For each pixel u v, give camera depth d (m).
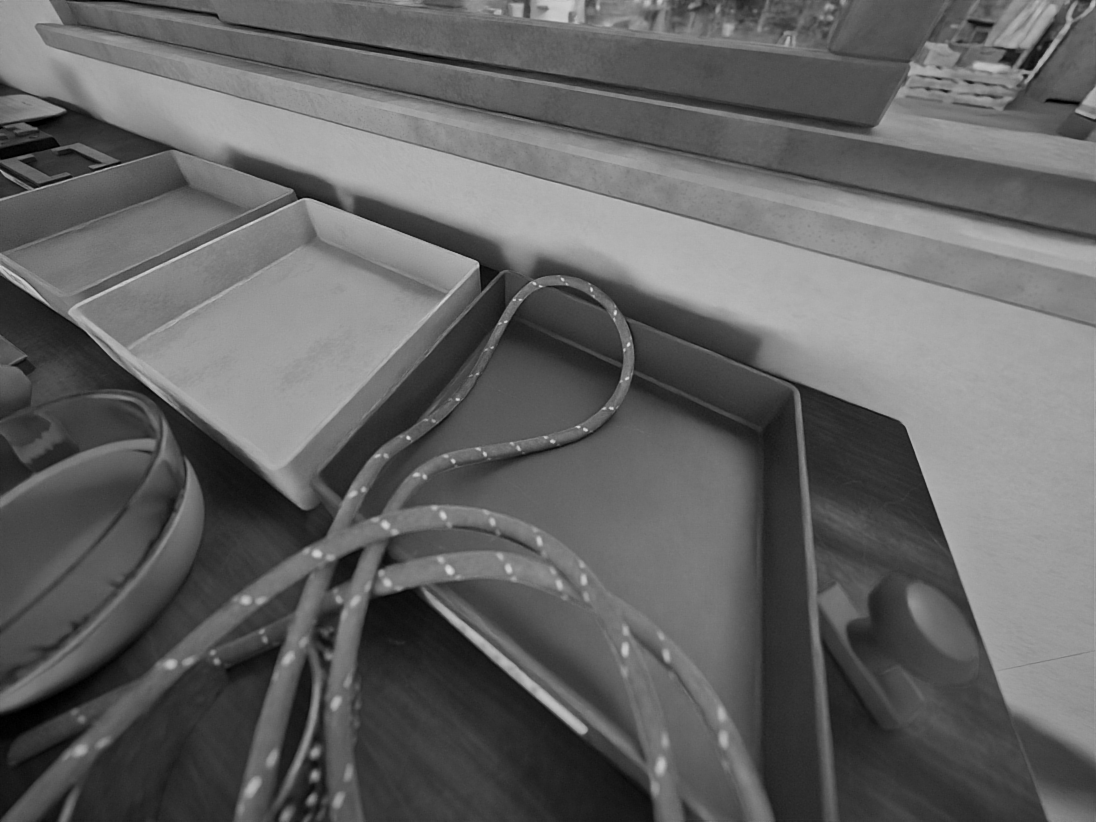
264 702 0.139
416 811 0.122
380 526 0.135
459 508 0.149
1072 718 0.311
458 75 0.282
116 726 0.103
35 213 0.335
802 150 0.207
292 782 0.102
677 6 5.490
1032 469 0.224
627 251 0.276
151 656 0.146
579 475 0.204
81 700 0.137
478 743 0.134
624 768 0.122
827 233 0.193
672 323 0.291
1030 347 0.194
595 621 0.158
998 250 0.167
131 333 0.255
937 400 0.229
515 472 0.204
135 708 0.105
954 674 0.115
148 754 0.121
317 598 0.122
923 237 0.175
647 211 0.252
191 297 0.282
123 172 0.382
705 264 0.253
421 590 0.149
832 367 0.249
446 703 0.141
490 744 0.134
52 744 0.127
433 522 0.142
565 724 0.138
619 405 0.228
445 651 0.152
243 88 0.356
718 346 0.282
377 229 0.317
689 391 0.246
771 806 0.120
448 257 0.292
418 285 0.320
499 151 0.260
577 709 0.112
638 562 0.175
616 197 0.238
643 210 0.253
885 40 0.178
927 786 0.132
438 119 0.272
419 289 0.316
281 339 0.267
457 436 0.218
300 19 0.336
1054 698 0.309
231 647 0.142
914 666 0.121
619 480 0.204
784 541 0.165
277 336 0.269
